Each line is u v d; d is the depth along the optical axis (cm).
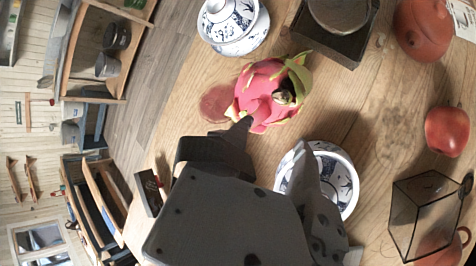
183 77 32.7
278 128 21.9
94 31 159.0
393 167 11.5
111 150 218.7
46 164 181.7
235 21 18.9
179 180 5.0
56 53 135.7
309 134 19.2
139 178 32.1
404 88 10.8
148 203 30.6
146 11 151.0
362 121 14.9
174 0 142.9
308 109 19.4
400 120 11.3
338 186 11.7
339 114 16.8
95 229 189.3
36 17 98.5
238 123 9.5
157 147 37.4
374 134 13.7
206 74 29.4
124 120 191.5
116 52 188.5
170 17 144.9
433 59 6.0
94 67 184.5
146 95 162.9
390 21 11.0
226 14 18.9
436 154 6.8
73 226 131.5
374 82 13.7
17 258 81.4
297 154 9.6
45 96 147.8
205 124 29.4
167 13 148.1
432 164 7.2
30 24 97.0
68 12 100.2
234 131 8.7
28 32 99.3
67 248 155.8
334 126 17.2
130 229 49.0
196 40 30.8
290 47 20.6
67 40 102.2
